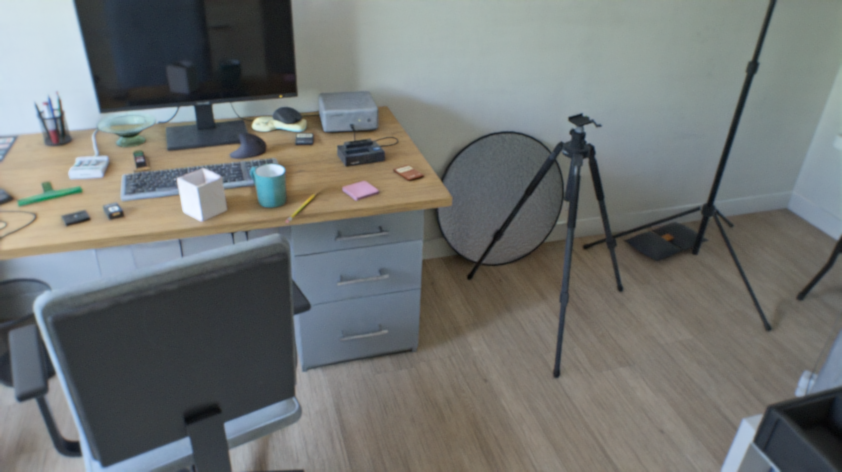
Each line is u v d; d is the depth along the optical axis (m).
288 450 1.983
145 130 2.181
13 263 2.370
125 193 1.769
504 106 2.631
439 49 2.424
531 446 2.027
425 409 2.143
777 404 1.419
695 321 2.588
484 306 2.625
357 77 2.387
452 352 2.384
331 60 2.326
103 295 1.062
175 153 2.036
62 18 2.010
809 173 3.291
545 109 2.696
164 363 1.174
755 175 3.260
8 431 2.008
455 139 2.644
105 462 1.233
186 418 1.280
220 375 1.263
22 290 2.434
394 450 1.996
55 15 2.000
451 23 2.385
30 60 2.044
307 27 2.241
